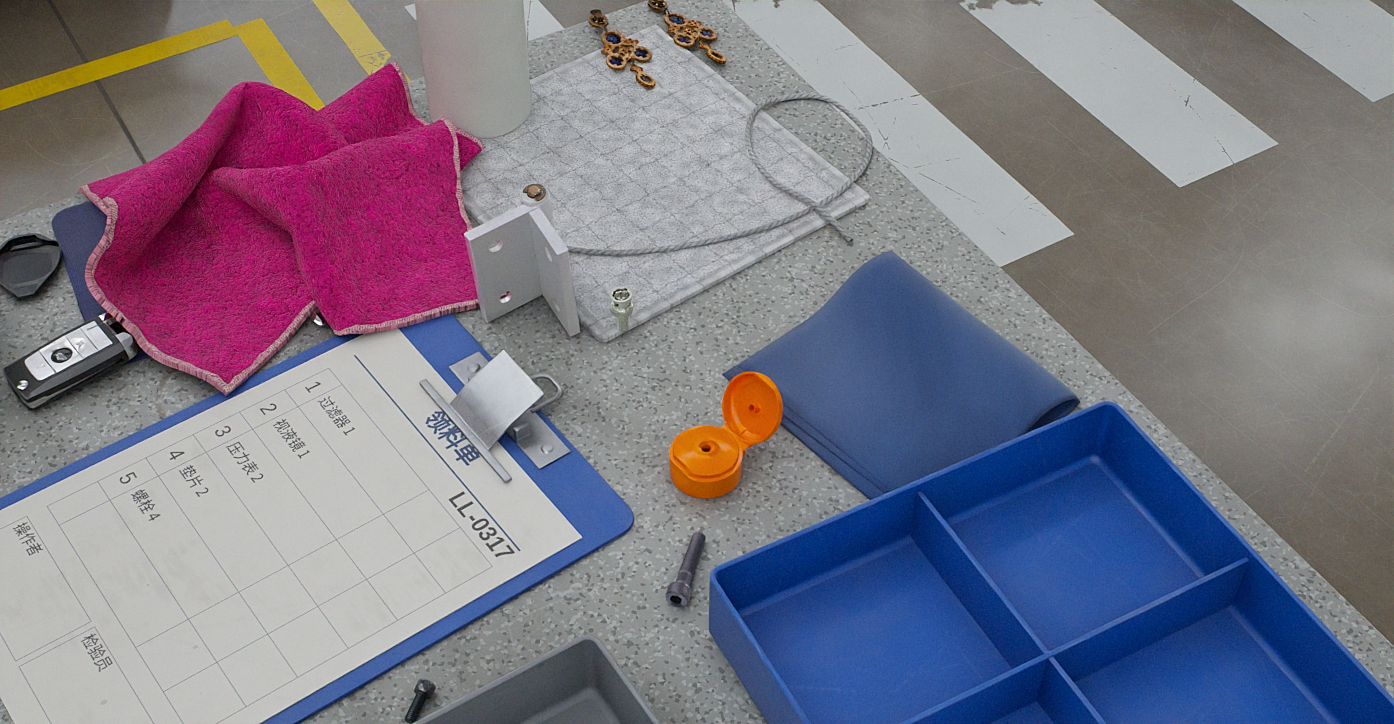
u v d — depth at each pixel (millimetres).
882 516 919
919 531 934
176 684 880
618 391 1027
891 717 869
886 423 1003
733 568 882
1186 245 2445
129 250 1054
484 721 843
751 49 1261
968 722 853
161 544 941
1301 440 2195
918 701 876
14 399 1019
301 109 1118
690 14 1290
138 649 894
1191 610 896
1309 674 876
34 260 1099
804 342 1047
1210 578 881
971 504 958
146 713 868
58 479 974
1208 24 2812
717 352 1049
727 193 1145
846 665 890
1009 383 1001
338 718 871
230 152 1123
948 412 1004
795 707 820
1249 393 2250
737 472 969
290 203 1043
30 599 916
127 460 982
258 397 1016
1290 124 2635
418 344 1048
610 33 1262
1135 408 1020
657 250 1102
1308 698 878
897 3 2847
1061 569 933
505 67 1147
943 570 923
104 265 1044
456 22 1110
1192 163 2569
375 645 897
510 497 966
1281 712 873
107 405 1016
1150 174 2552
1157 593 923
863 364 1034
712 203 1138
